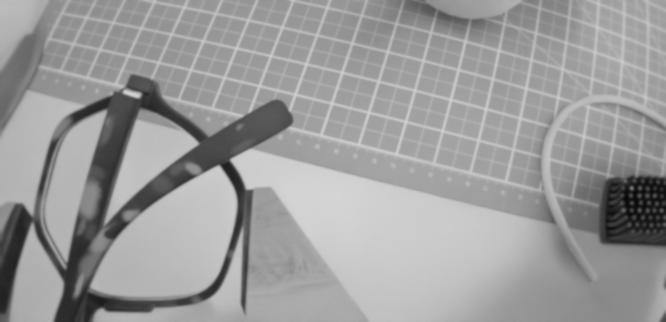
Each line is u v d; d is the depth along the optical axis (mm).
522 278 329
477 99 356
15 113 357
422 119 352
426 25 369
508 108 354
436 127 351
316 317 84
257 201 111
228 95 356
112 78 360
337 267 332
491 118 352
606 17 372
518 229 337
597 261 331
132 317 323
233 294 328
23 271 329
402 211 341
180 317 324
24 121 356
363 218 340
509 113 353
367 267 332
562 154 346
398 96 356
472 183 342
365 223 339
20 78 356
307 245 99
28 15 377
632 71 362
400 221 339
